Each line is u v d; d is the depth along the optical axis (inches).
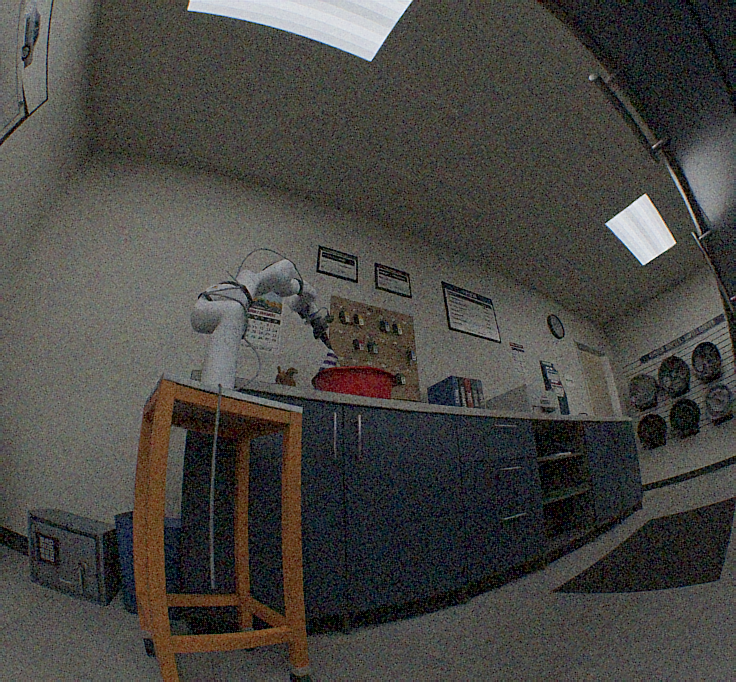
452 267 114.51
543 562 54.49
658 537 46.00
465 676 20.31
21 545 24.94
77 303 49.57
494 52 53.19
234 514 33.61
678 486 100.39
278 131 72.15
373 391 54.11
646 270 124.85
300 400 45.51
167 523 43.92
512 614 34.75
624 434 92.96
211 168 79.10
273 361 68.64
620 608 24.94
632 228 101.28
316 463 42.73
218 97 59.99
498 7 42.43
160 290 61.21
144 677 12.96
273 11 42.75
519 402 78.93
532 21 44.00
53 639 10.29
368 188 92.09
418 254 107.96
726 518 34.13
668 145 11.25
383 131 74.80
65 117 40.31
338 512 41.07
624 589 29.80
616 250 114.22
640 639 15.97
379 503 44.41
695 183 10.98
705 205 11.76
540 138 73.78
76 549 25.84
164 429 21.10
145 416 28.94
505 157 81.11
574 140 72.60
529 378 111.04
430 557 43.98
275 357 69.24
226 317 33.68
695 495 68.80
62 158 47.41
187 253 67.76
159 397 21.66
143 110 56.81
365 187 91.70
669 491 98.04
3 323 37.26
